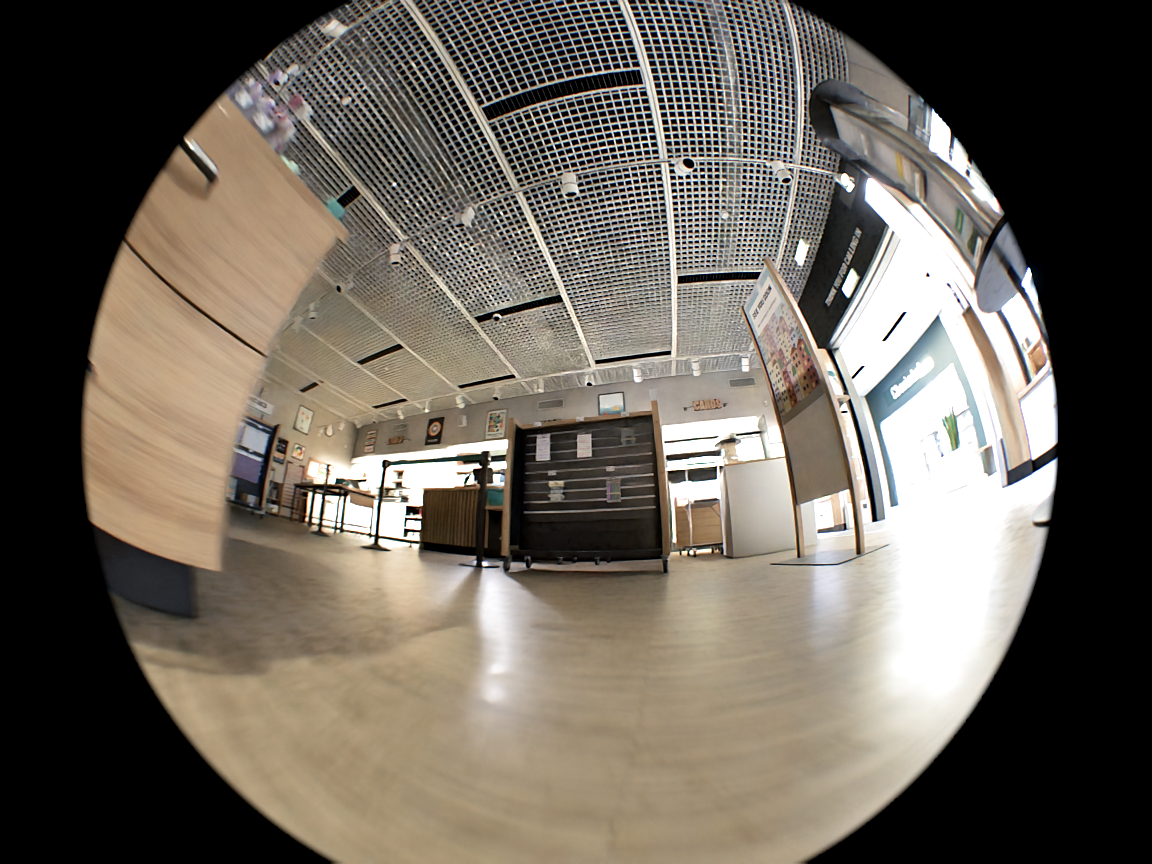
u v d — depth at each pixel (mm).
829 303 2673
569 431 2300
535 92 1409
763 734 126
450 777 102
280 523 2905
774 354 1504
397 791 68
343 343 4630
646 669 333
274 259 242
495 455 6558
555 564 2693
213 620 135
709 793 77
